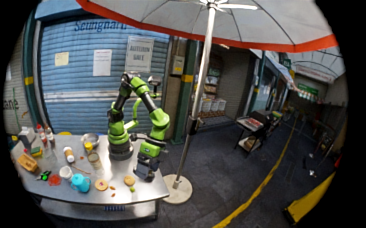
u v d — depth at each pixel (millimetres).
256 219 598
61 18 653
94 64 1284
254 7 486
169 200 985
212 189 1231
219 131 2948
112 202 290
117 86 1585
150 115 335
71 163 378
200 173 1539
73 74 1161
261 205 785
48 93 981
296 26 348
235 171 1559
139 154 284
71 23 802
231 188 1216
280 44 736
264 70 3329
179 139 2279
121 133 542
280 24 500
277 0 283
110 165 490
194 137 2551
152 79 724
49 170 243
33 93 725
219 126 3071
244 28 929
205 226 675
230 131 3001
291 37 521
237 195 1072
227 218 739
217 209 898
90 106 1475
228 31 1144
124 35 1318
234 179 1385
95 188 320
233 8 703
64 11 539
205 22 1114
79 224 327
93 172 401
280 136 2805
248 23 799
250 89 3136
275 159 1722
